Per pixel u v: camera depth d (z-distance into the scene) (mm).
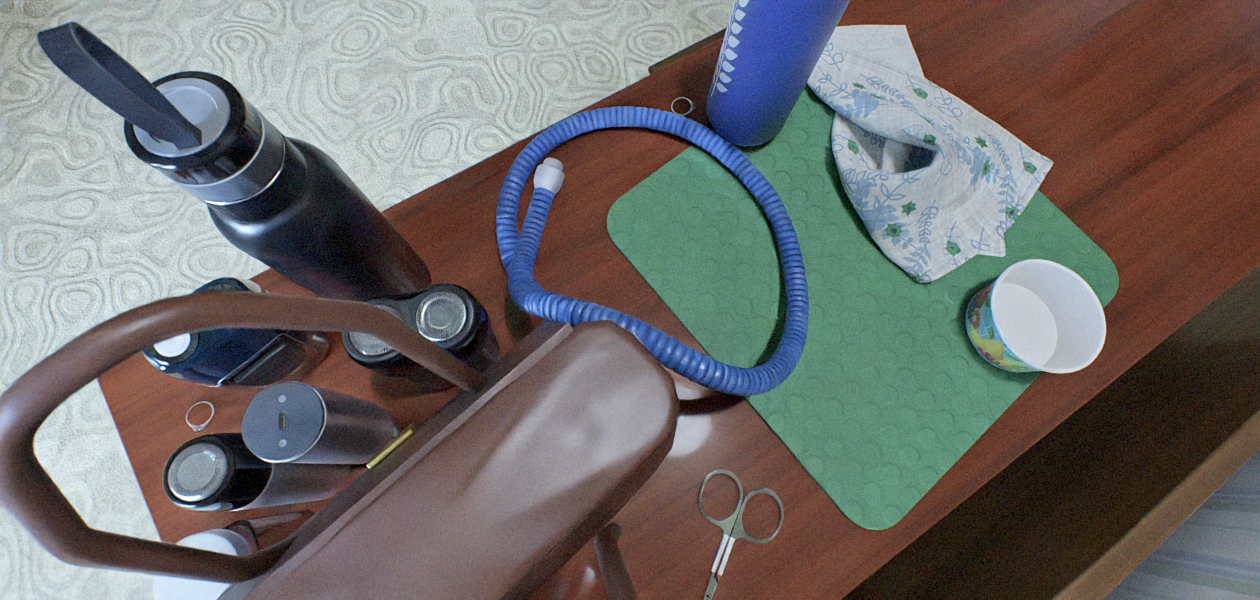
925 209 486
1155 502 469
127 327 137
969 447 460
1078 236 522
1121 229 532
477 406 248
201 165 234
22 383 130
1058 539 502
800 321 443
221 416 435
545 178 483
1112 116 568
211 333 329
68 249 982
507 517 231
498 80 1133
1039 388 483
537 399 246
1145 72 587
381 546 225
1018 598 463
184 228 1006
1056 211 528
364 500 234
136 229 999
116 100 195
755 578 426
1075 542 484
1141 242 529
